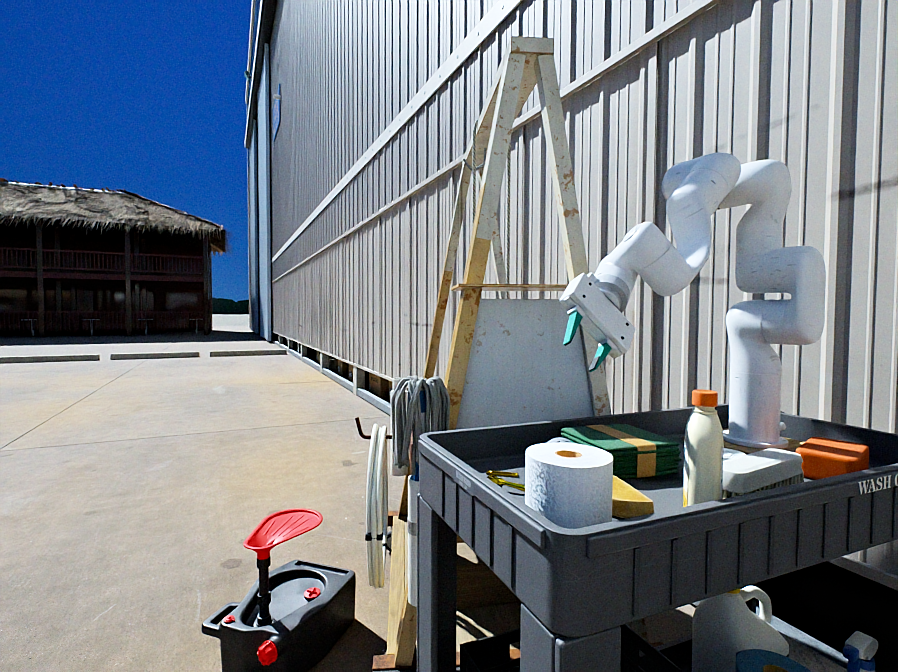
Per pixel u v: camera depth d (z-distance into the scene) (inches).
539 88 47.98
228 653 55.03
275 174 612.54
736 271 41.56
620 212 81.12
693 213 35.02
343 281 270.68
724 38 63.99
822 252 53.81
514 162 110.44
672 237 71.76
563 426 40.63
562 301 31.45
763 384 39.80
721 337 64.88
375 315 213.90
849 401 51.65
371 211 217.73
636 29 77.53
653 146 73.89
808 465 33.82
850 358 51.52
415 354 168.17
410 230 172.52
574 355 48.89
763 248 39.60
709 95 66.05
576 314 30.31
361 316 235.89
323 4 313.35
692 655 43.75
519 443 39.03
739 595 40.95
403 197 174.05
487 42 120.92
